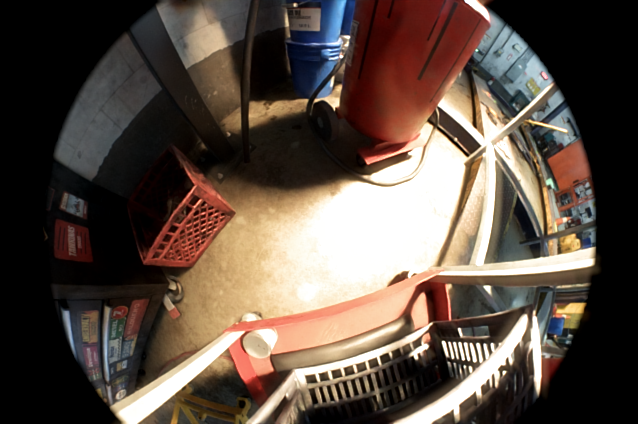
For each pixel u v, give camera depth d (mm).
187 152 690
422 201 675
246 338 304
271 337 333
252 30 219
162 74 165
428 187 695
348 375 307
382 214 651
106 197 266
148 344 430
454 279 290
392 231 636
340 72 794
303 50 467
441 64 183
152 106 322
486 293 333
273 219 629
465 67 1579
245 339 303
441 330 311
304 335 382
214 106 634
